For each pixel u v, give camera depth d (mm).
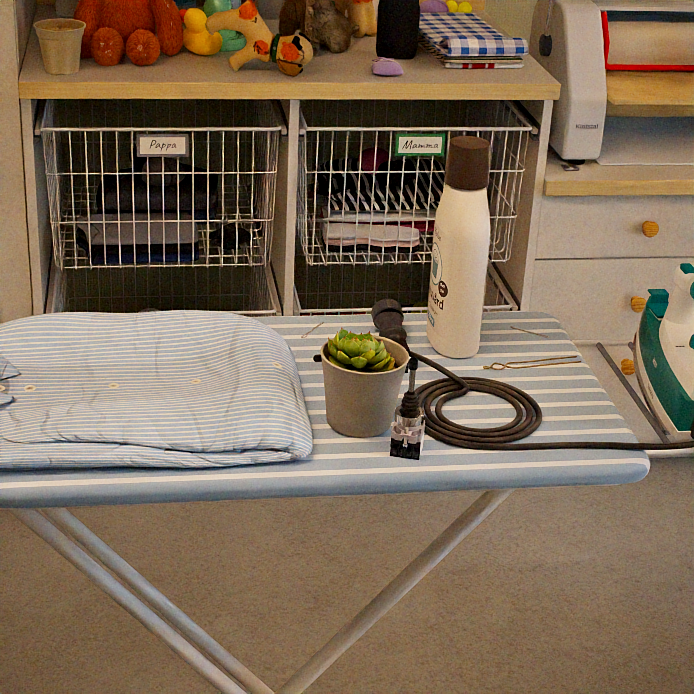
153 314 1564
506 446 1376
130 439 1320
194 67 2547
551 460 1365
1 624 2468
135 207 2808
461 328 1538
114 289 3290
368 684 2367
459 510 2873
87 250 2715
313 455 1354
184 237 2668
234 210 3244
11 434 1330
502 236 2922
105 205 2801
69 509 2811
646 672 2428
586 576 2681
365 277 3268
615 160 2781
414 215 2877
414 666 2415
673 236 2787
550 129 2811
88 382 1446
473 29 2761
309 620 2519
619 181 2685
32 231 2572
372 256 3350
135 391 1427
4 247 2589
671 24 2809
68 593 2559
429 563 1599
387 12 2617
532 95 2557
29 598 2540
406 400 1338
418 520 2832
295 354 1551
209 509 2834
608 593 2634
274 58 2493
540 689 2375
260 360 1462
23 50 2566
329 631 2492
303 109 3156
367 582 2632
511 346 1594
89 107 3082
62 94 2428
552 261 2772
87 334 1519
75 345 1506
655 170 2752
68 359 1488
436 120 3216
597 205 2730
